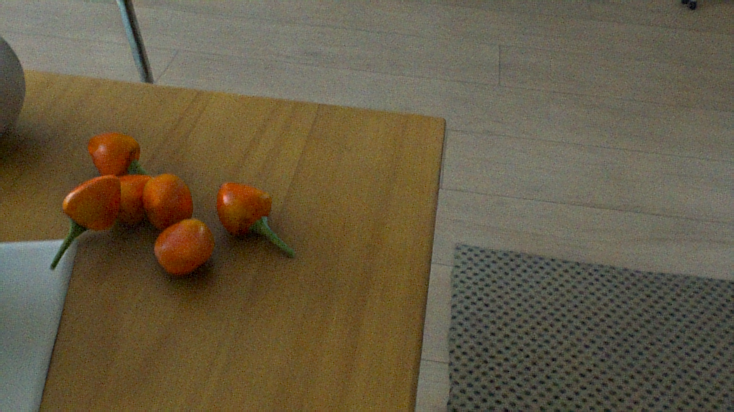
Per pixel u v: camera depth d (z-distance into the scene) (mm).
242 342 349
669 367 1290
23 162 447
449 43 2204
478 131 1846
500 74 2074
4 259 383
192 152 463
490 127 1863
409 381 336
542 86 2034
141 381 329
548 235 1554
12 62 434
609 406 1221
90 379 329
